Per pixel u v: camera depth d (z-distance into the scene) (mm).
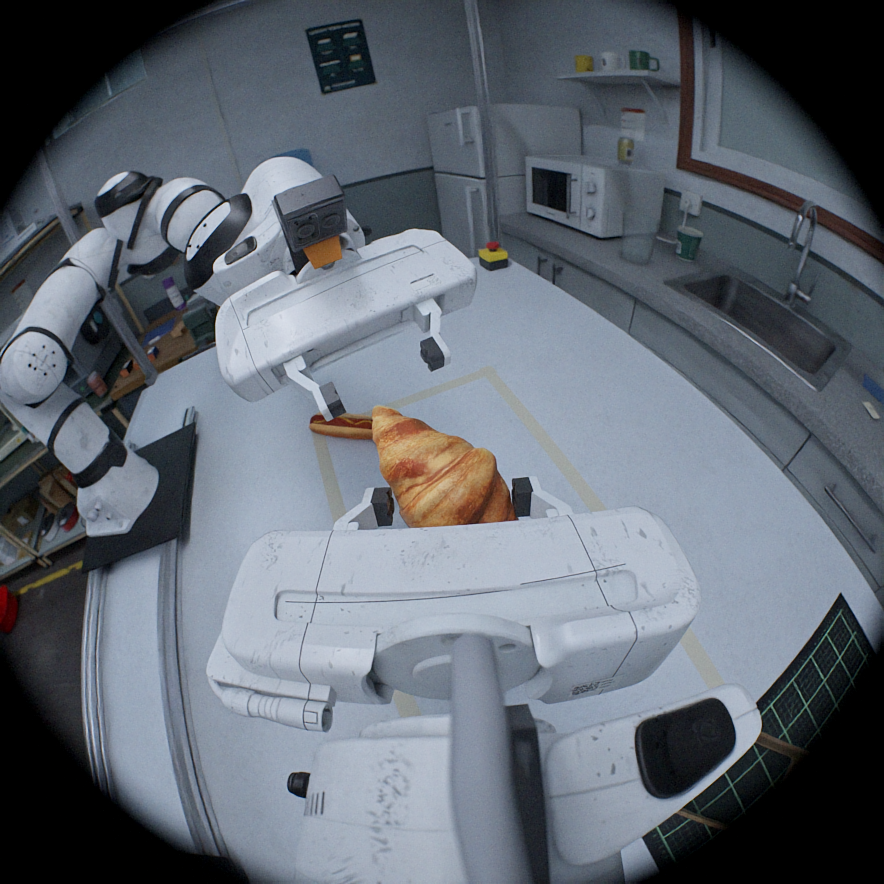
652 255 966
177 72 782
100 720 262
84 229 1050
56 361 295
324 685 104
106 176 950
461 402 639
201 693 330
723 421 525
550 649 96
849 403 446
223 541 497
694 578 104
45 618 1134
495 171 895
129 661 350
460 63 1275
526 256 1312
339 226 212
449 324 827
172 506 510
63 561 1430
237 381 210
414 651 102
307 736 301
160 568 435
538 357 701
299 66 1042
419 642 99
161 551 456
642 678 107
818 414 448
